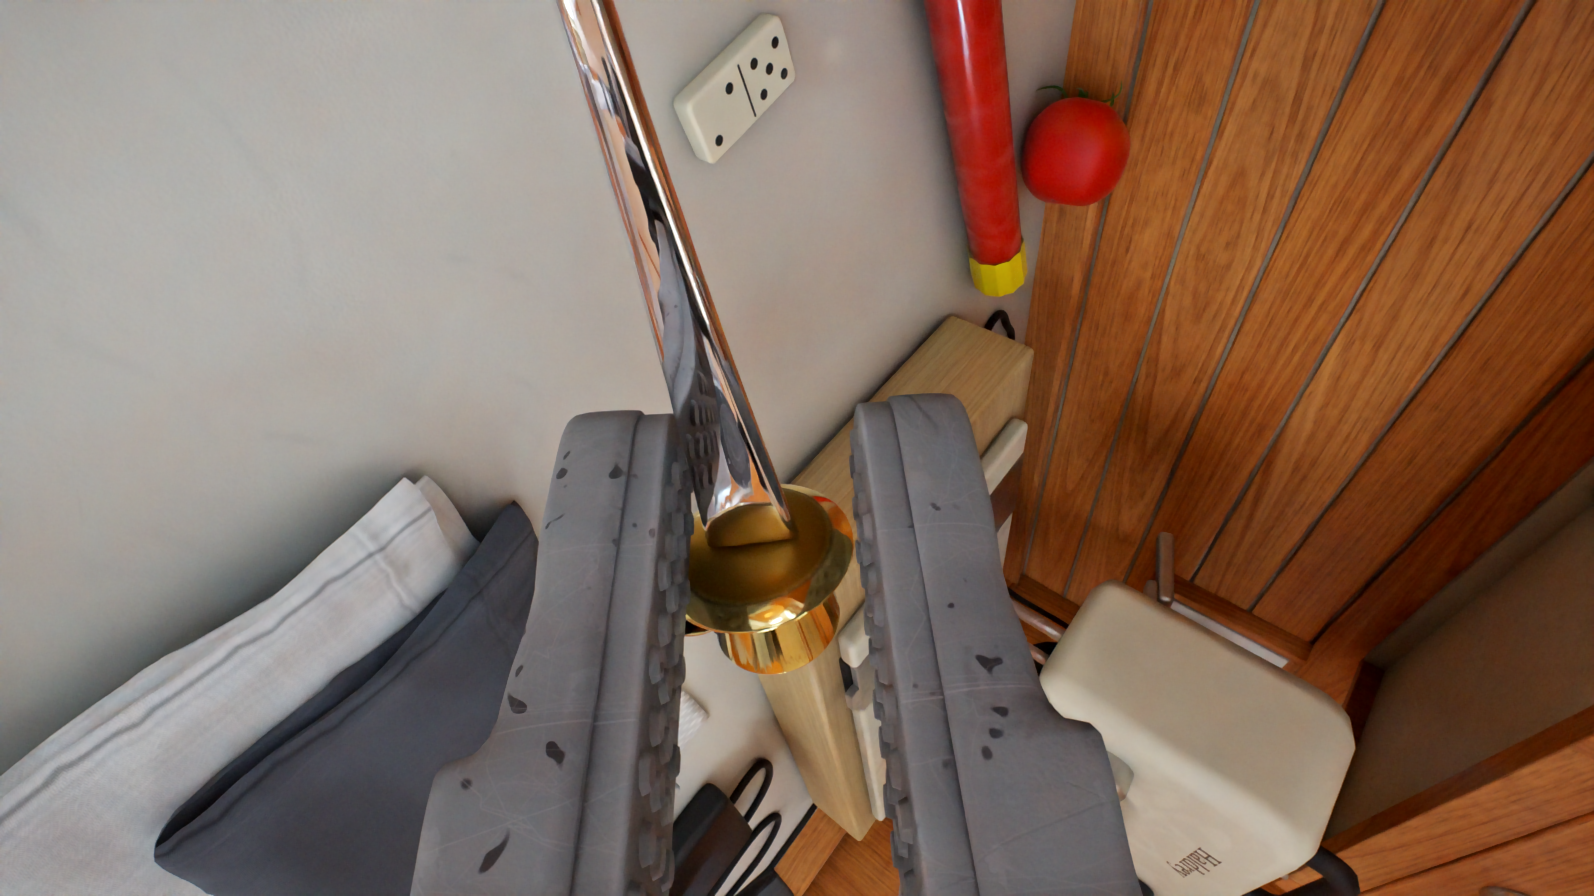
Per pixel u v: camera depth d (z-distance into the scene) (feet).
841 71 0.944
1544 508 1.516
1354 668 2.206
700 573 0.273
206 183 0.493
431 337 0.666
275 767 0.610
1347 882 1.266
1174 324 1.819
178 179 0.481
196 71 0.465
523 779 0.167
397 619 0.694
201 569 0.599
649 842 0.172
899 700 0.181
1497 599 1.633
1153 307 1.826
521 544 0.776
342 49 0.519
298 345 0.582
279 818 0.634
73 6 0.413
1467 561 1.736
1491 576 1.692
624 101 0.179
